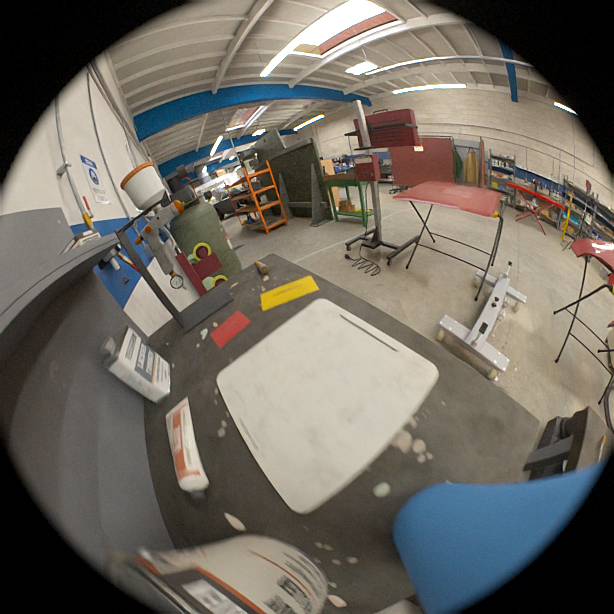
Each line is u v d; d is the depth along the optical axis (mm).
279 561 76
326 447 212
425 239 2261
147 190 269
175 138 3847
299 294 473
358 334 336
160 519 120
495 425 148
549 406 437
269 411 270
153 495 156
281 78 2481
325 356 321
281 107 4733
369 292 1755
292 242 3172
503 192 3052
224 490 183
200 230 1658
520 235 1841
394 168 4070
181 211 374
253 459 219
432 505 85
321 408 256
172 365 402
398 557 73
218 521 142
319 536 123
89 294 278
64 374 123
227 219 8388
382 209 3574
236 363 357
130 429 230
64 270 110
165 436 260
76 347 181
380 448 193
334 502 157
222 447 239
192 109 2170
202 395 322
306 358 327
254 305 492
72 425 92
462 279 1539
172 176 1209
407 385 243
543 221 2087
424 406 216
